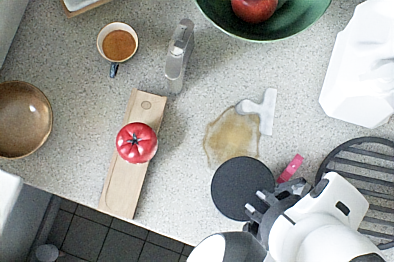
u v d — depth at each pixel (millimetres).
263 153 1259
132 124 1194
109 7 1287
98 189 1245
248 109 1243
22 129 1242
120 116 1262
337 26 1292
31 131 1241
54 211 2084
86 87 1267
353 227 943
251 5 1206
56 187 1244
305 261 840
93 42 1278
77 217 2131
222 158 1256
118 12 1286
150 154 1191
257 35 1230
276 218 964
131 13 1287
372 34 1101
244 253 799
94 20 1283
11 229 1748
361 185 1256
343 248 807
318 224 885
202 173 1252
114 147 1255
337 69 1157
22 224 1834
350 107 1156
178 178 1250
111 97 1266
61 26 1281
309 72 1280
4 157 1178
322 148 1263
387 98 1067
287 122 1267
